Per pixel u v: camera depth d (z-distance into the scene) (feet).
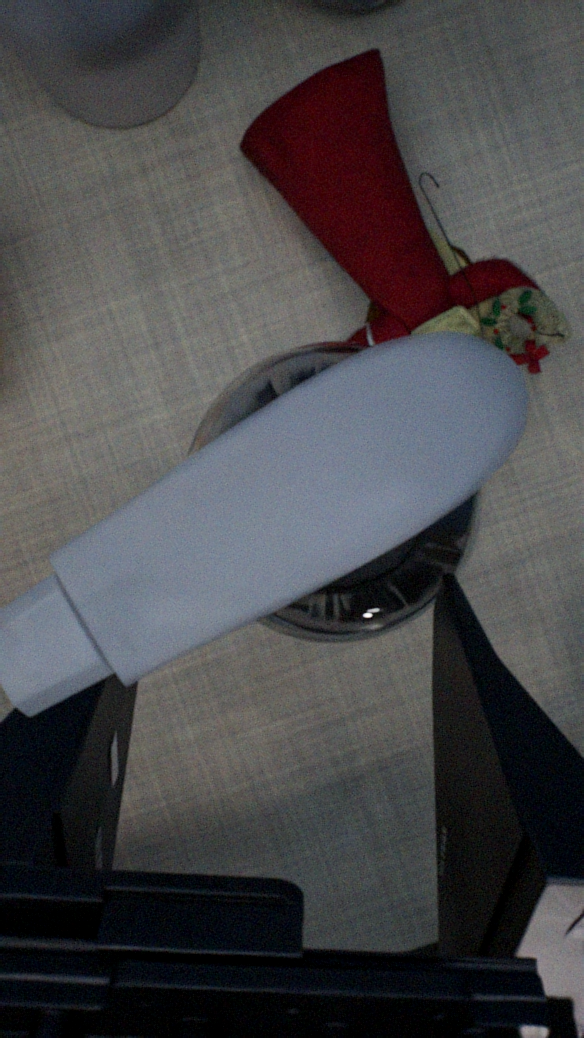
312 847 1.410
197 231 1.391
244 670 1.406
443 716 0.601
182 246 1.392
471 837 0.528
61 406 1.402
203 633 0.383
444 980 0.374
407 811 1.405
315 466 0.381
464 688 0.554
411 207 1.259
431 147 1.379
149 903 0.398
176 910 0.396
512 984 0.397
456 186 1.380
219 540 0.382
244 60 1.383
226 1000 0.369
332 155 1.213
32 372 1.402
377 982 0.371
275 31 1.380
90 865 0.519
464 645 0.562
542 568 1.391
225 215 1.389
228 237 1.390
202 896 0.401
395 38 1.377
